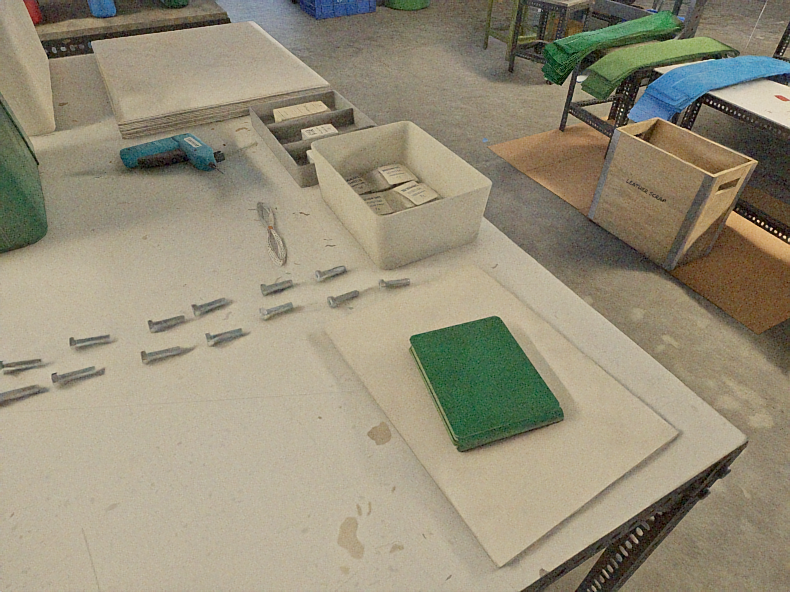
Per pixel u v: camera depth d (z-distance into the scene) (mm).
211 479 391
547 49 2382
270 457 405
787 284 1855
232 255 601
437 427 419
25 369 471
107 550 352
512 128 2855
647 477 393
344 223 636
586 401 439
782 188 2373
